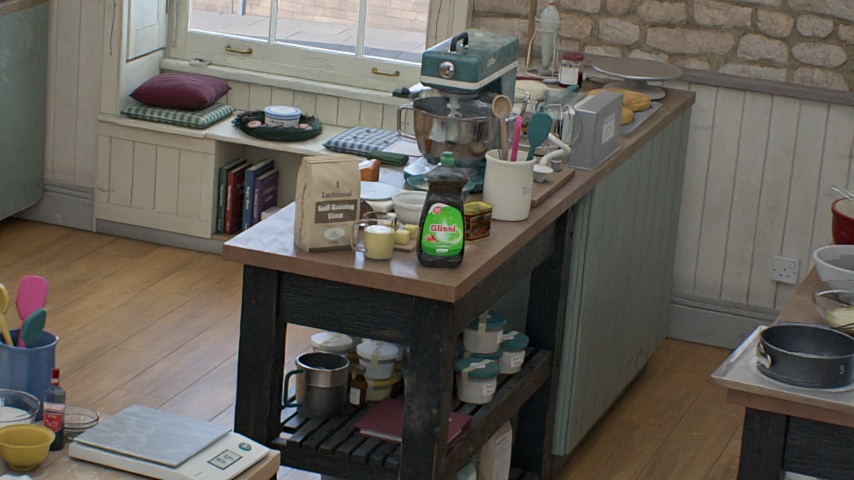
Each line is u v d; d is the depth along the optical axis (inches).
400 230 214.62
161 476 161.87
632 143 261.35
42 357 170.09
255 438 218.08
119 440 164.76
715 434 278.30
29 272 318.37
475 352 234.80
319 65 337.87
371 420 220.91
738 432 279.56
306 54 338.16
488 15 312.87
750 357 191.58
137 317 303.55
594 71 307.23
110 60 331.12
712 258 307.94
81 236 336.48
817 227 301.94
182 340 296.20
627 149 259.36
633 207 267.99
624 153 258.28
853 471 186.37
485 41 239.15
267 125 325.77
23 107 329.49
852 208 222.05
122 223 337.00
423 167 238.83
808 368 184.82
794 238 303.37
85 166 337.57
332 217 210.81
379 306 211.11
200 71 341.13
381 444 219.07
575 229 250.54
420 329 209.37
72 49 333.57
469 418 222.53
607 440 273.62
